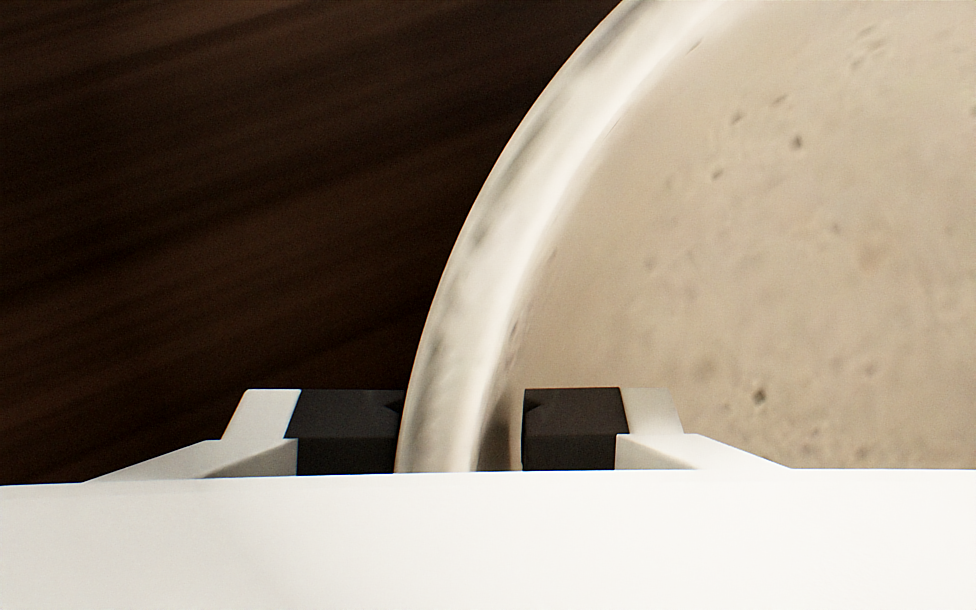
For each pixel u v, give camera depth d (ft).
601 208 0.586
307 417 0.498
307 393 0.520
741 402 0.666
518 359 0.547
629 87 0.460
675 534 0.348
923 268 0.699
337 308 0.660
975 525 0.364
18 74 0.601
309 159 0.649
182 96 0.626
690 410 0.654
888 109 0.663
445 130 0.673
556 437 0.494
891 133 0.672
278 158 0.644
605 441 0.496
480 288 0.444
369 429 0.491
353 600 0.312
